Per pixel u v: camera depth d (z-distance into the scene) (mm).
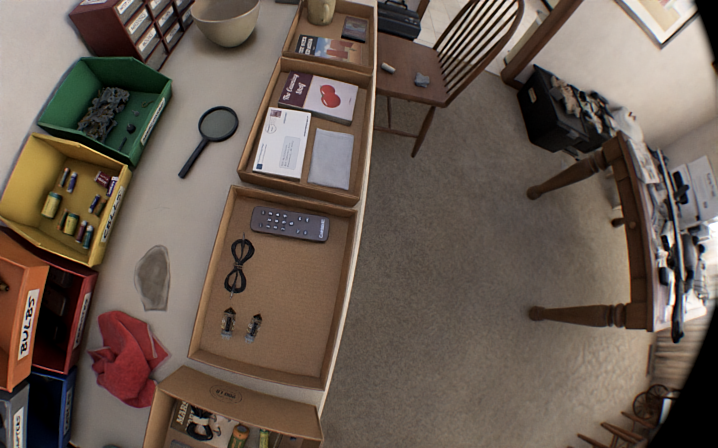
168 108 545
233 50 613
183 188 473
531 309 953
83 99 507
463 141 1369
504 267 1083
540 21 1171
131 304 390
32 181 402
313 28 642
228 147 505
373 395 891
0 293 257
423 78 931
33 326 240
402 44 1037
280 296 400
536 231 1147
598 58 924
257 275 413
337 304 377
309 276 412
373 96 559
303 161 489
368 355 967
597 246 1073
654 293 292
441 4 1990
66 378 280
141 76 501
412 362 941
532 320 926
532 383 808
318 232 419
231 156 498
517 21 512
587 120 1113
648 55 592
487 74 1616
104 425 291
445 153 1335
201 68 590
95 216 446
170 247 431
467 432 758
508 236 1145
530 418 718
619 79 911
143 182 478
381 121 1408
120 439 283
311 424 269
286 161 462
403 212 1211
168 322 382
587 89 1183
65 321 362
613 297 907
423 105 1463
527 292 1018
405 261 1121
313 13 611
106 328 361
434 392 871
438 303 1040
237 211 453
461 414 808
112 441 278
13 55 300
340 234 438
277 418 271
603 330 833
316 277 411
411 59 999
